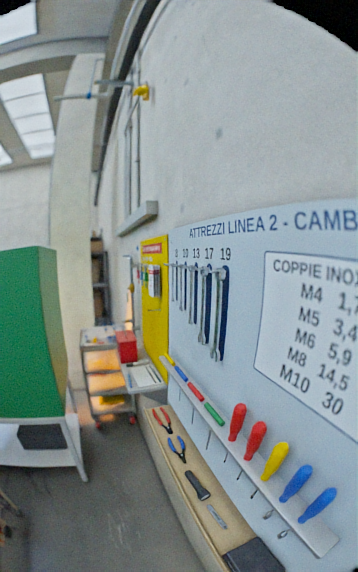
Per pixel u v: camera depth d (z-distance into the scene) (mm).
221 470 510
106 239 4012
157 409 966
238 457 366
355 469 131
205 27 201
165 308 965
